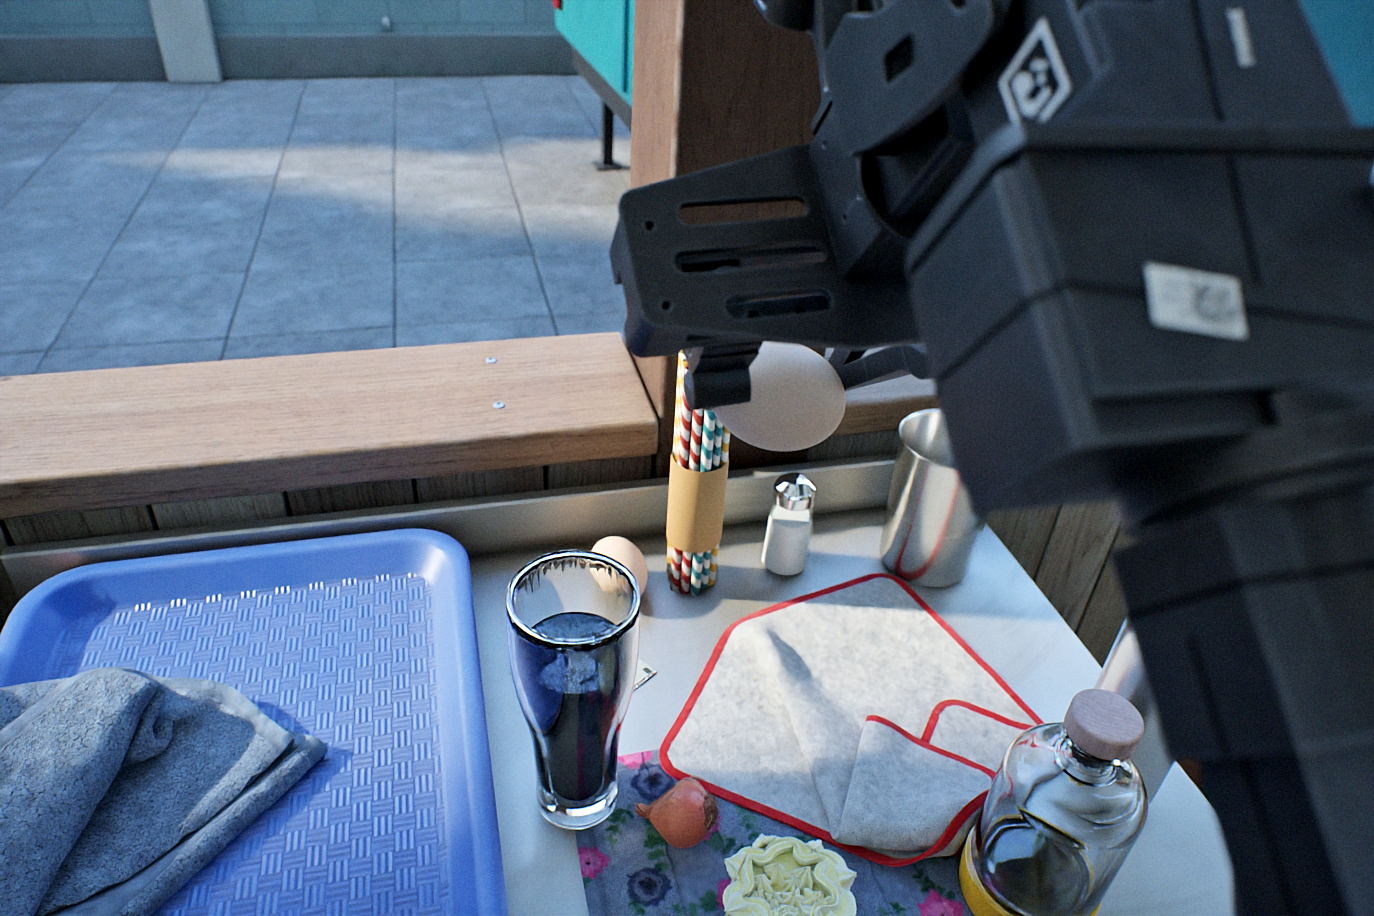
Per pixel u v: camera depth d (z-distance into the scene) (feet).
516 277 10.925
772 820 1.863
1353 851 0.389
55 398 2.411
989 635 2.328
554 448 2.430
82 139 14.404
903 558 2.443
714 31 1.957
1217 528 0.425
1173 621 0.458
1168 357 0.416
